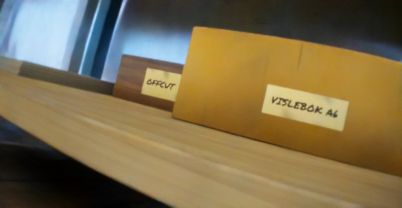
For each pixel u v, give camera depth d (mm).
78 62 1028
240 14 825
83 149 132
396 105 222
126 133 122
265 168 113
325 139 246
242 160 121
